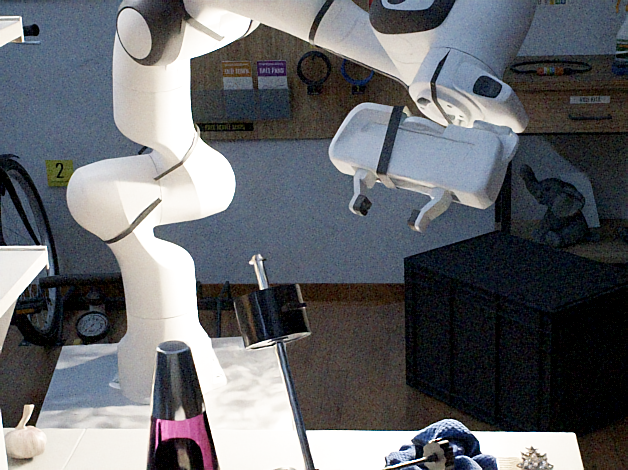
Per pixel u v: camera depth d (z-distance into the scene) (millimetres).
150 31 1614
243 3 1549
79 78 4419
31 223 4616
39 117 4478
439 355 3750
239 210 4533
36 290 4694
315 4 1546
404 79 1495
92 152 4506
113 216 1859
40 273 4680
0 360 4196
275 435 1711
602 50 4236
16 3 4348
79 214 1860
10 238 4643
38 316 4566
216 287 4629
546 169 4388
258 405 1955
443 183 1295
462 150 1306
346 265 4569
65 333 4403
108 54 4381
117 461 1656
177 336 1952
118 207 1855
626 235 4139
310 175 4467
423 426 3638
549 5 4196
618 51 4078
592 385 3520
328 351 4177
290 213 4520
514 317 3450
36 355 4226
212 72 4356
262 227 4547
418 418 3688
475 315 3578
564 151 4362
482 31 1343
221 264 4608
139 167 1873
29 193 4426
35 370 4109
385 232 4515
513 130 1341
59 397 2007
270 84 4319
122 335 4368
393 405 3775
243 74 4308
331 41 1563
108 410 1956
